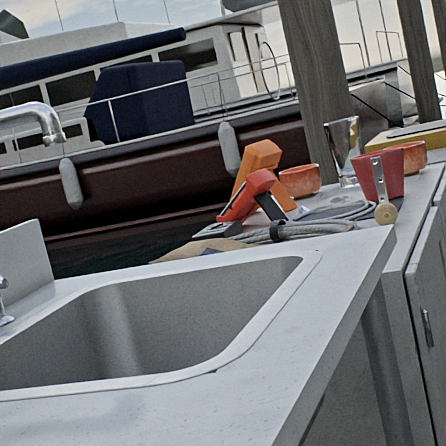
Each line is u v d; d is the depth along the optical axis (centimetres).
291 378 53.4
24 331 86.4
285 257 92.2
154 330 99.4
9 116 78.9
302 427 49.8
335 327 62.0
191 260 103.8
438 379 111.0
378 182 150.8
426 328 107.1
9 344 83.6
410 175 189.0
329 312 66.3
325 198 185.5
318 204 179.1
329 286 74.6
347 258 84.1
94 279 106.6
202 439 47.0
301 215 164.1
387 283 107.3
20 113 78.4
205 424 49.1
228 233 158.9
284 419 47.0
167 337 98.9
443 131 340.4
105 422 53.4
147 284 98.8
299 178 191.4
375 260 81.4
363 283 74.1
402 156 161.2
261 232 148.1
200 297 96.7
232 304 95.4
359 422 112.9
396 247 119.9
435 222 139.8
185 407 52.7
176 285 97.5
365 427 112.8
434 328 120.2
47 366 88.7
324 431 115.0
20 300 104.2
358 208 159.6
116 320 100.4
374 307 94.6
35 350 87.4
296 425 48.7
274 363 57.1
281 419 47.1
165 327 98.8
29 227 109.7
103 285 100.2
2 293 101.9
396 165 159.7
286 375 54.2
